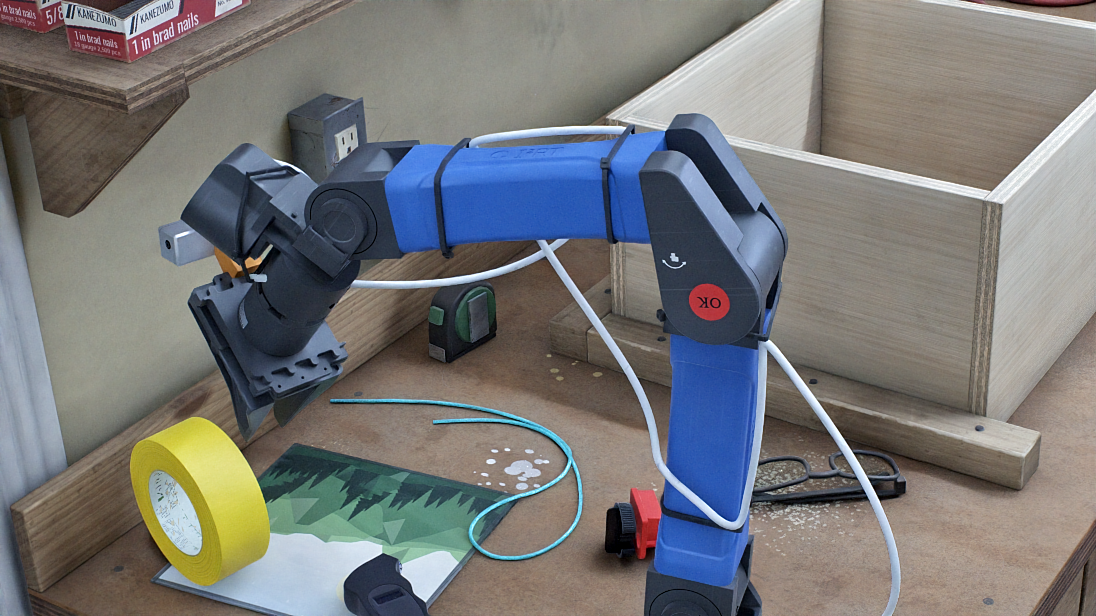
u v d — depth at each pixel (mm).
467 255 2019
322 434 1795
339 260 1247
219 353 1374
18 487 1584
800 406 1759
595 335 1866
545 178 1193
